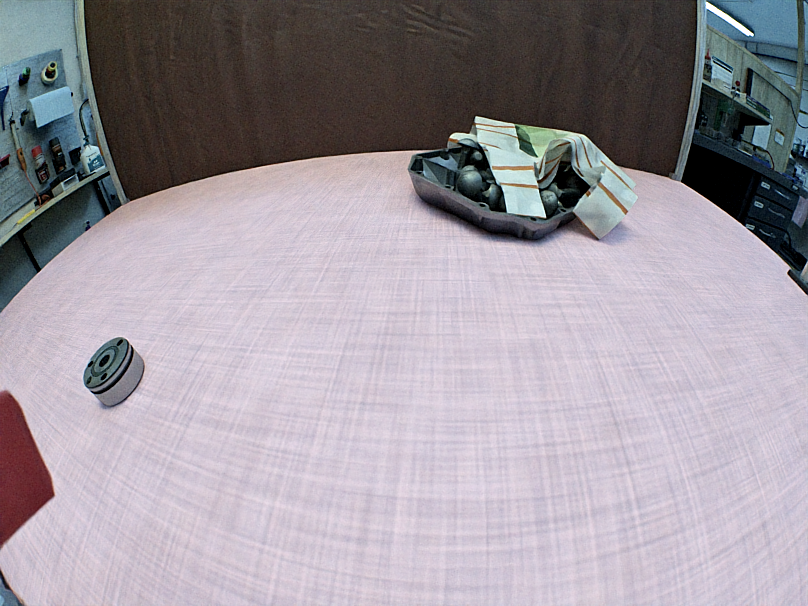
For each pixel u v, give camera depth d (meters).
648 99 0.473
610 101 0.507
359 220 0.347
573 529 0.098
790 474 0.065
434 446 0.139
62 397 0.143
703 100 0.877
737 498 0.077
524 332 0.195
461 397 0.160
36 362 0.170
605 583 0.074
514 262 0.262
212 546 0.092
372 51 0.504
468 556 0.096
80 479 0.096
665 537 0.080
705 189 0.983
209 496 0.112
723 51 0.632
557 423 0.142
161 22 0.373
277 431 0.146
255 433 0.144
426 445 0.140
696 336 0.175
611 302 0.213
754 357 0.145
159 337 0.205
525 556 0.092
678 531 0.080
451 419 0.150
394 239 0.304
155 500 0.103
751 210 0.709
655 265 0.254
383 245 0.295
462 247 0.285
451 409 0.155
